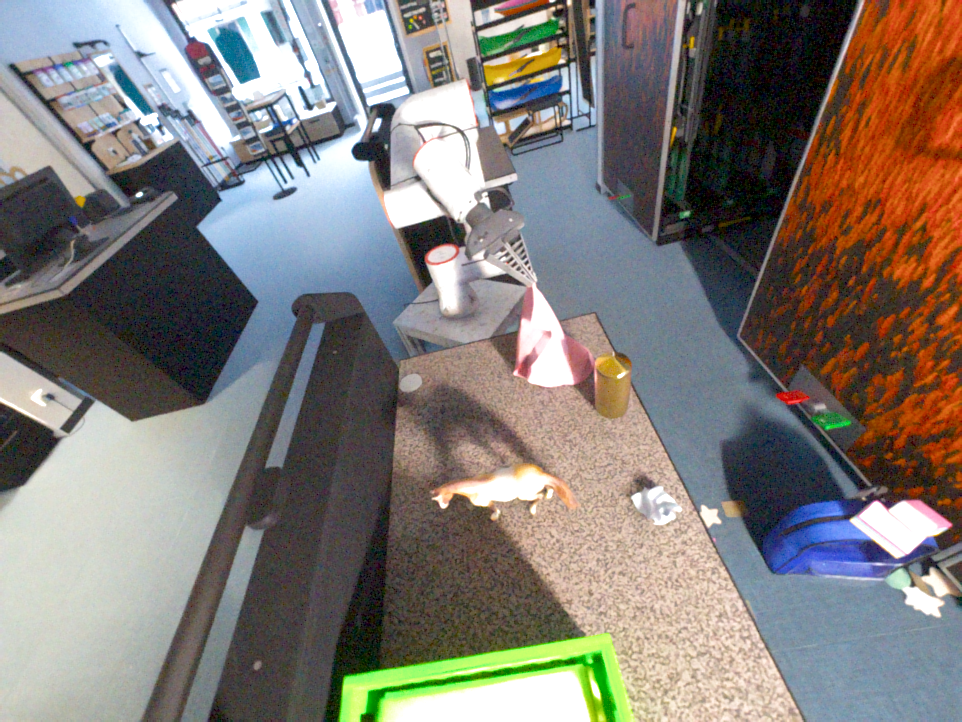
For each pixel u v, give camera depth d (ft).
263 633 1.461
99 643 5.267
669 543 1.953
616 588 1.875
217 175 20.477
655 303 7.241
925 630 3.527
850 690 3.385
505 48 12.783
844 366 4.075
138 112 16.988
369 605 1.940
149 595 5.582
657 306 7.175
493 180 5.796
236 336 9.815
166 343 7.775
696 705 1.542
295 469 1.967
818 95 6.707
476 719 1.373
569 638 1.785
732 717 1.498
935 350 3.160
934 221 2.953
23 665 5.307
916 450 3.516
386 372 3.004
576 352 2.949
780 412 5.243
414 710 1.430
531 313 2.518
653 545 1.964
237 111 15.183
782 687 1.521
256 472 1.824
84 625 5.500
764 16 5.872
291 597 1.528
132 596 5.634
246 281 12.215
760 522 4.415
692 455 5.124
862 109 3.283
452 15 21.160
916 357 3.323
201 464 7.146
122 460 7.742
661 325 6.829
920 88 2.843
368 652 1.831
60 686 4.997
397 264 10.647
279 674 1.355
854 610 3.729
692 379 5.923
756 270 7.188
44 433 8.392
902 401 3.538
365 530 2.080
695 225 7.952
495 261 2.360
